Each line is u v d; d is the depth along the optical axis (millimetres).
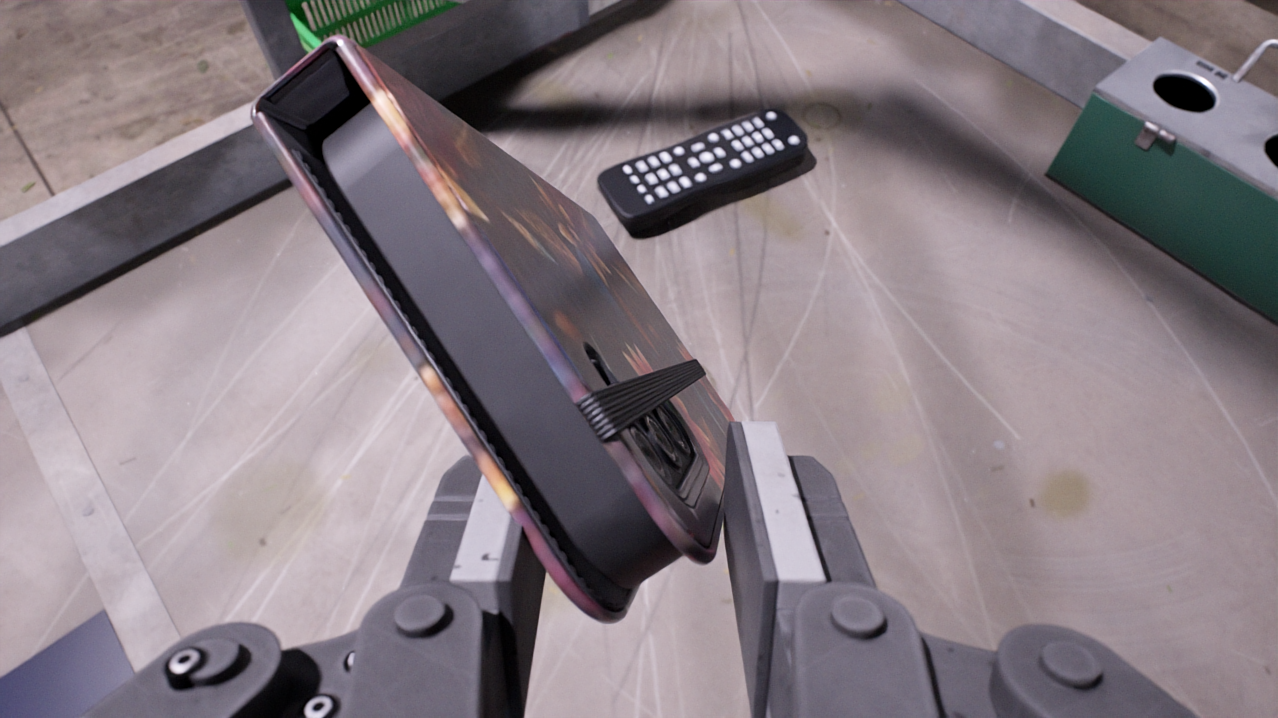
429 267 98
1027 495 568
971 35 839
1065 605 526
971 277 676
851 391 616
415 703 70
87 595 534
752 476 104
